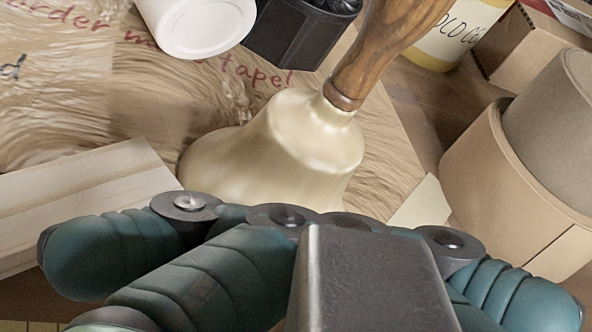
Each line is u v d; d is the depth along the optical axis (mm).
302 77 391
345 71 239
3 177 223
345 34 456
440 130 433
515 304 123
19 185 224
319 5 367
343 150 258
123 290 101
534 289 124
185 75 336
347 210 329
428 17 213
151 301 98
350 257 64
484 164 359
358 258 64
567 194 341
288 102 261
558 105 334
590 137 324
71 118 278
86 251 118
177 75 333
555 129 335
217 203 139
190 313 99
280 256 122
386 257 65
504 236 356
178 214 131
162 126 303
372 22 222
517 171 343
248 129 270
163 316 96
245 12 326
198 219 130
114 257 120
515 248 357
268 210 138
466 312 108
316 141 253
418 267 64
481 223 362
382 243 68
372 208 340
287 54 377
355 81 239
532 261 358
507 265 133
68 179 237
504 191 349
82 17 326
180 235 130
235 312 106
